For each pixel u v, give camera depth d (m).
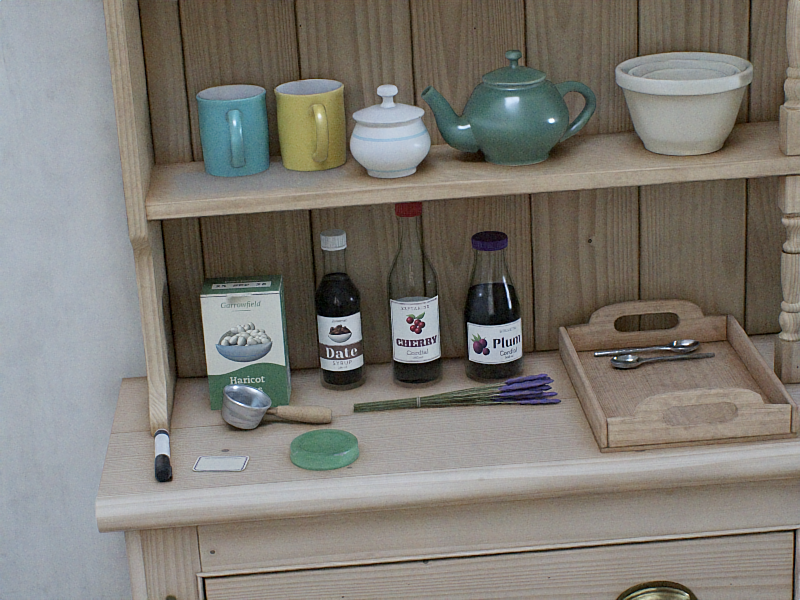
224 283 2.095
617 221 2.179
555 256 2.189
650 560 1.989
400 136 1.970
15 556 2.302
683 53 2.099
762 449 1.931
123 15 1.880
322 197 1.967
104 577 2.322
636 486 1.925
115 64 1.896
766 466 1.925
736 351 2.173
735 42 2.112
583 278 2.202
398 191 1.971
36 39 2.075
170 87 2.083
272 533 1.944
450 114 2.007
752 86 2.132
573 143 2.099
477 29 2.085
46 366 2.215
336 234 2.097
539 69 2.107
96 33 2.077
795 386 2.086
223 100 2.003
